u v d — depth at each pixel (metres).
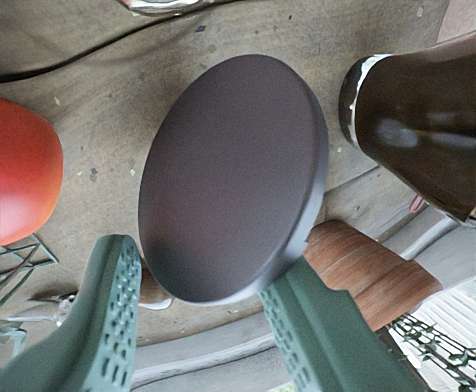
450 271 0.217
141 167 0.098
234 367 0.216
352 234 0.138
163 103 0.086
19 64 0.060
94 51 0.071
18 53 0.059
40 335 0.144
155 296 0.119
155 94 0.083
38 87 0.064
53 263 0.105
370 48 0.095
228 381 0.201
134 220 0.112
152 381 0.215
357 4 0.081
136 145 0.092
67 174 0.087
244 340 0.198
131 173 0.097
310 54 0.091
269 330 0.200
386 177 0.161
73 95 0.070
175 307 0.168
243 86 0.054
